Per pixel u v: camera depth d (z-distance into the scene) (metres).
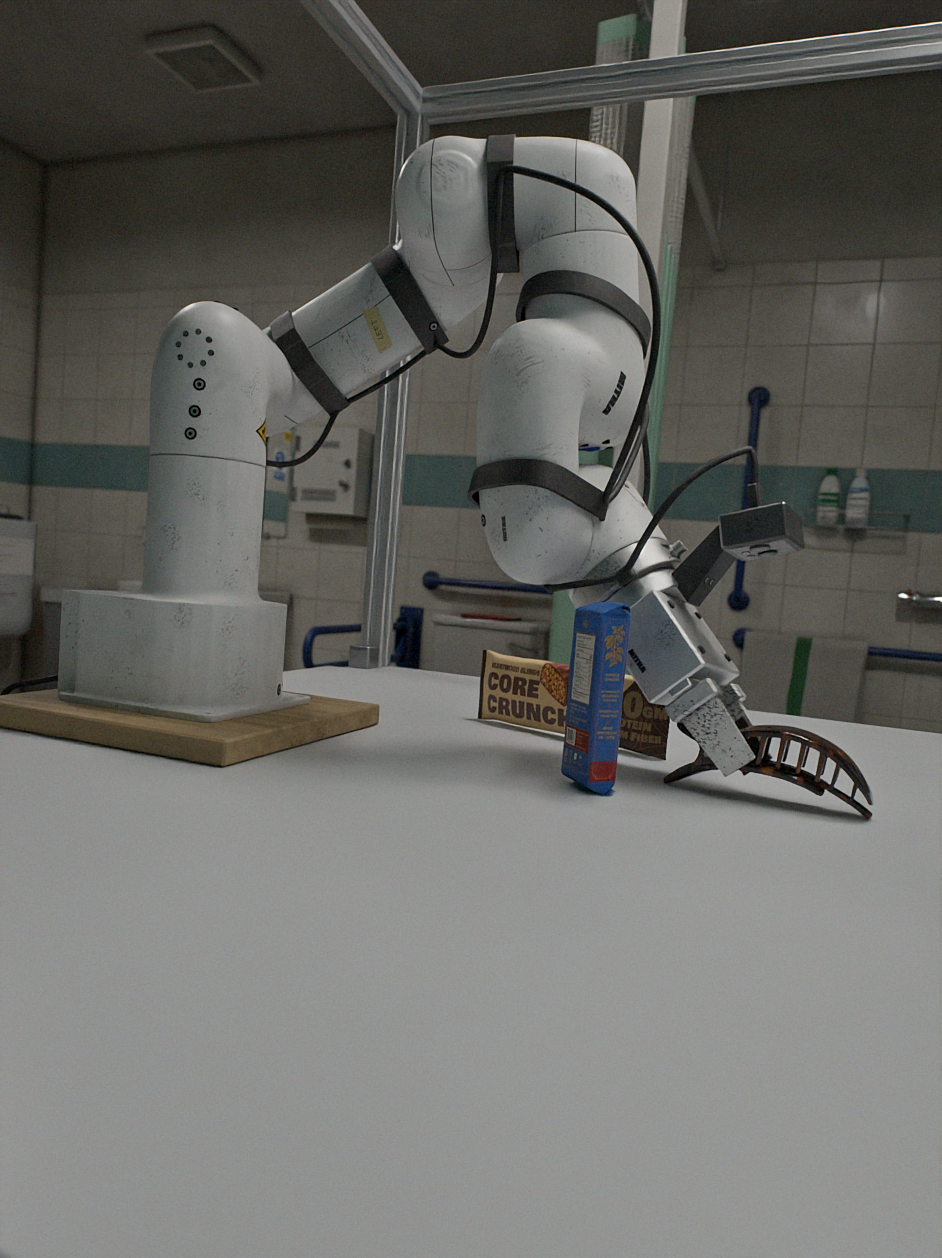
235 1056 0.229
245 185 3.829
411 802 0.491
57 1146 0.189
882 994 0.296
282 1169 0.188
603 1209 0.183
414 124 1.086
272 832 0.417
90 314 4.141
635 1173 0.196
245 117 3.605
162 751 0.549
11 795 0.443
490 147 0.595
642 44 1.771
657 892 0.377
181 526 0.614
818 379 3.053
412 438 3.592
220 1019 0.246
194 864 0.366
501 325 3.444
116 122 3.735
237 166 3.840
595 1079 0.231
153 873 0.353
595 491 0.584
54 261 4.210
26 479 4.277
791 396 3.086
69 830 0.397
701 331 3.184
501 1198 0.184
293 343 0.713
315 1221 0.174
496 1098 0.219
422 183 0.594
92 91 3.494
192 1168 0.186
